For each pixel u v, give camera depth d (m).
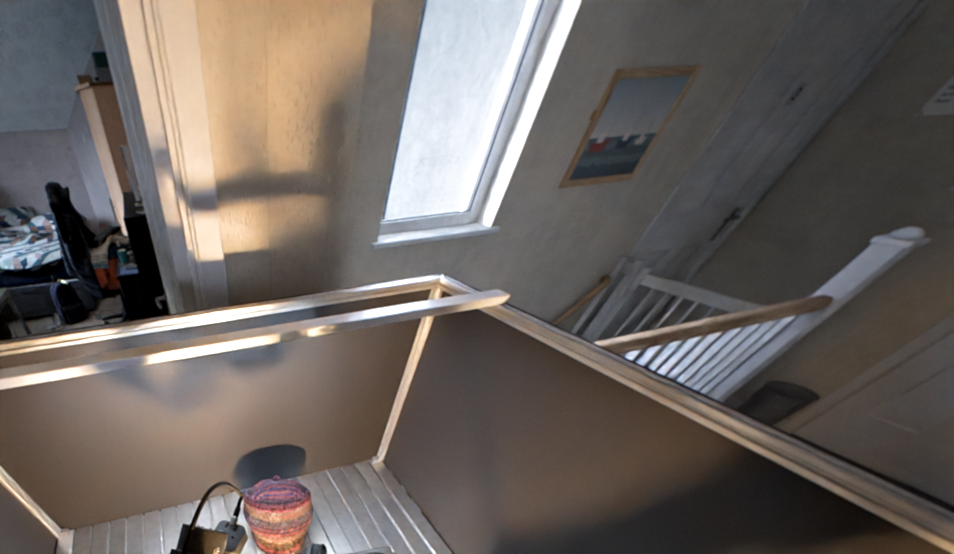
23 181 4.458
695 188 1.927
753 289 2.197
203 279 0.729
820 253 1.946
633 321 2.623
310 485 1.127
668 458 0.452
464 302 0.595
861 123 1.753
